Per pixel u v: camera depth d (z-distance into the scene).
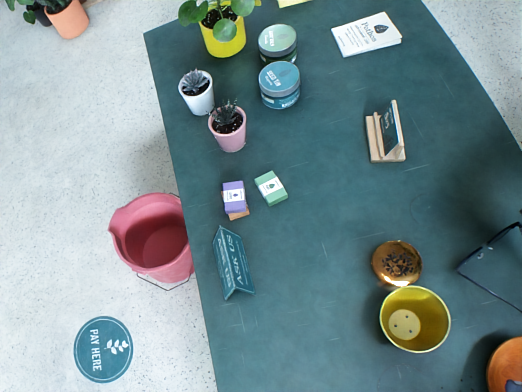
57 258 2.042
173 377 1.578
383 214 0.670
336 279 0.670
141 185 1.974
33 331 1.950
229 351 0.710
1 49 2.972
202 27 0.889
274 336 0.685
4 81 2.799
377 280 0.639
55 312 1.933
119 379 1.674
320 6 0.876
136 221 1.696
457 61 0.688
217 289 0.761
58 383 1.791
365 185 0.701
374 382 0.588
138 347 1.688
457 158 0.637
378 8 0.806
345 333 0.634
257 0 0.832
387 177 0.687
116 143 2.140
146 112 2.125
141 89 2.200
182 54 1.010
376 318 0.620
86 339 1.809
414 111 0.701
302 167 0.768
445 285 0.585
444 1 1.577
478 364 0.524
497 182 0.592
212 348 0.726
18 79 2.734
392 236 0.650
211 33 0.881
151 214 1.709
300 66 0.847
